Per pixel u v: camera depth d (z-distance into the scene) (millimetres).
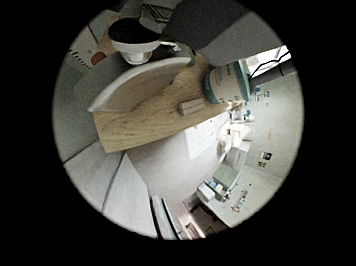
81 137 162
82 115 199
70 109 112
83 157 127
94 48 110
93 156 227
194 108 169
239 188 1021
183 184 1256
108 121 92
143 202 405
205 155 1577
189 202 1441
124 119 109
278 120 788
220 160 2080
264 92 1089
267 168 857
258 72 686
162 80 72
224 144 1514
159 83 77
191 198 1468
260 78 137
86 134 207
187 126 178
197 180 1508
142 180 794
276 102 812
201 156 1499
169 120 154
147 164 900
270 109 1012
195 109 171
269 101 1012
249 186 873
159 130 143
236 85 109
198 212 1372
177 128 164
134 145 116
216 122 1757
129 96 51
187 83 178
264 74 115
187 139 1262
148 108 132
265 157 1046
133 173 656
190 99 182
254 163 1399
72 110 125
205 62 223
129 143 111
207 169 1700
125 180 415
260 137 1339
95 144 255
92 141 244
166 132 150
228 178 1364
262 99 1212
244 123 1807
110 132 94
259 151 1310
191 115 184
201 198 1218
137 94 64
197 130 1383
